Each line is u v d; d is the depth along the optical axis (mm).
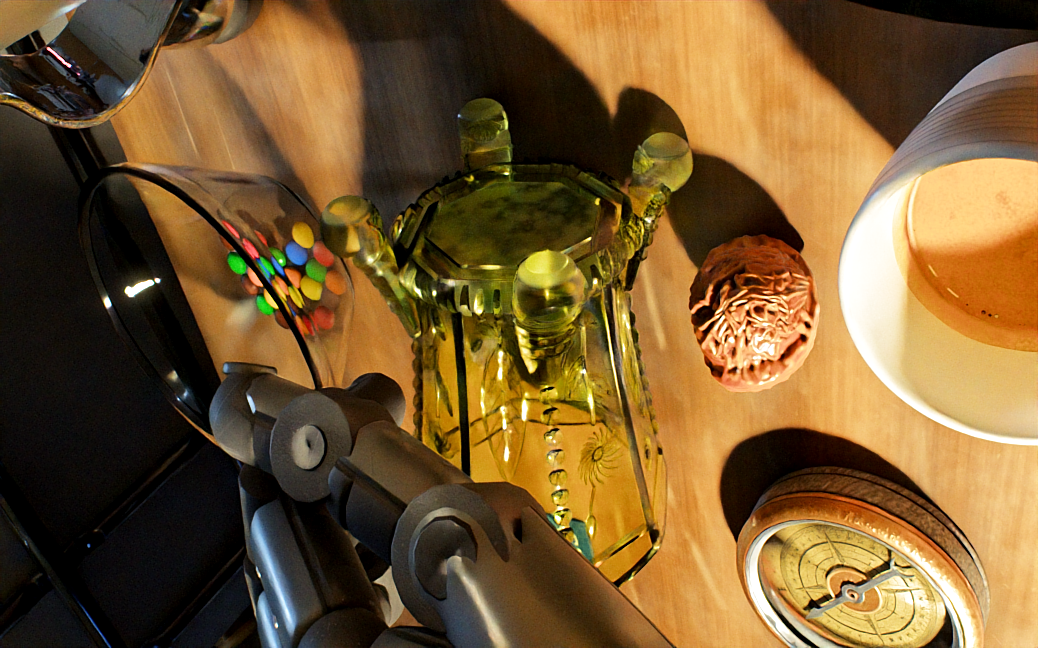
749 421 319
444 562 152
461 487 154
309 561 169
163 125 428
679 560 383
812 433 306
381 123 344
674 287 306
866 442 295
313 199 393
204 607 1024
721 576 373
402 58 321
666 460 355
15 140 854
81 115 228
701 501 356
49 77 232
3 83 205
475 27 295
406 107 332
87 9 238
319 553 171
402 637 153
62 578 880
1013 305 208
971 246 206
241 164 409
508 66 296
